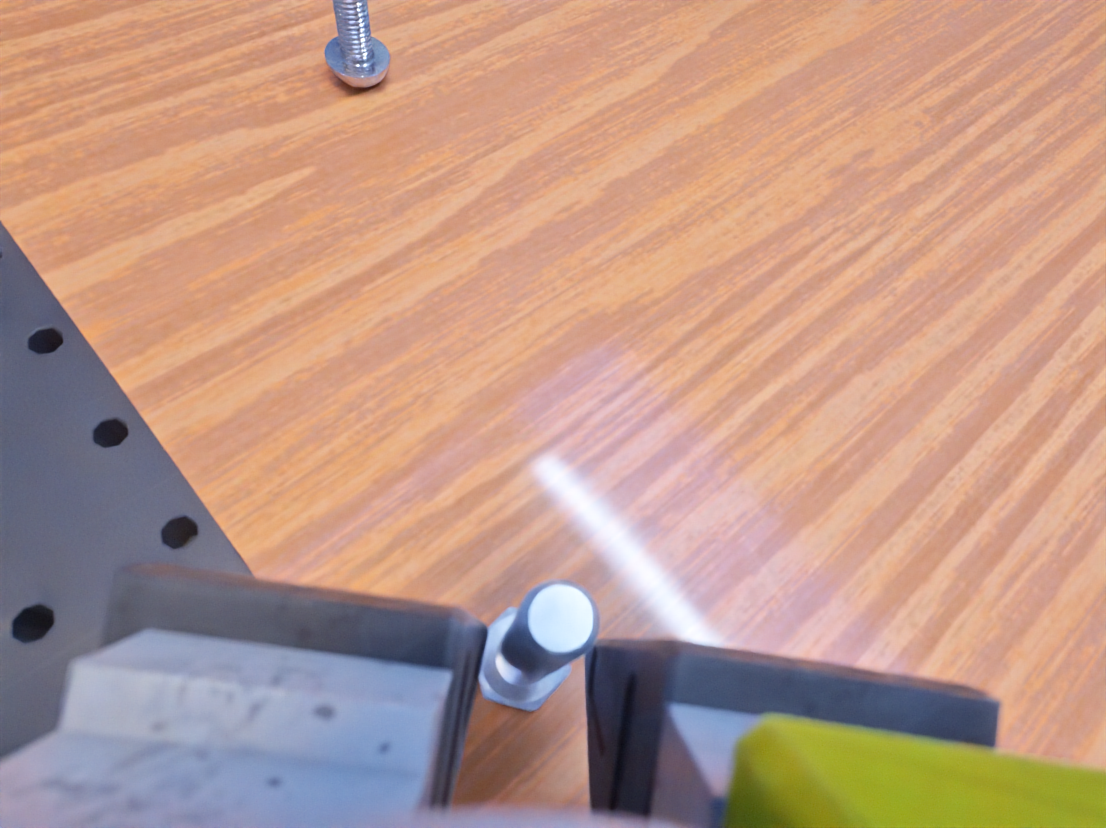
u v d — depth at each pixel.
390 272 0.155
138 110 0.162
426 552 0.131
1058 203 0.201
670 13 0.209
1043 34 0.235
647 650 0.060
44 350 0.142
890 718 0.052
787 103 0.201
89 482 0.127
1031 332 0.179
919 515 0.151
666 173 0.182
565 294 0.160
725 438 0.151
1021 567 0.150
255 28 0.179
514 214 0.168
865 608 0.140
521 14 0.198
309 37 0.181
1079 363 0.177
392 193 0.164
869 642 0.137
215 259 0.149
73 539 0.123
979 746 0.052
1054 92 0.222
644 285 0.165
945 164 0.200
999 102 0.216
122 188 0.153
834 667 0.054
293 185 0.161
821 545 0.144
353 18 0.161
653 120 0.189
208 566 0.125
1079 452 0.165
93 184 0.152
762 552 0.142
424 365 0.147
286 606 0.051
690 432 0.151
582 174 0.177
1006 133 0.210
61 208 0.149
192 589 0.051
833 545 0.145
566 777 0.119
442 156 0.172
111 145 0.157
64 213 0.148
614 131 0.185
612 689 0.076
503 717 0.121
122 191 0.153
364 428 0.139
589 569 0.134
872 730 0.052
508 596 0.130
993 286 0.183
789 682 0.052
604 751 0.078
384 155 0.169
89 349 0.138
